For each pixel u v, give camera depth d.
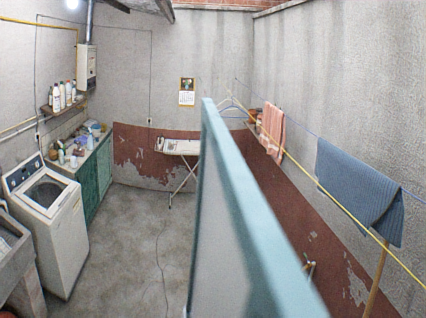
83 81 2.348
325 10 1.145
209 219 0.317
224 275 0.156
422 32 0.329
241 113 2.601
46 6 1.739
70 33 2.262
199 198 0.457
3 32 1.092
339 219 0.562
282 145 1.169
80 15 2.545
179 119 2.617
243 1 2.998
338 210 0.598
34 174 1.098
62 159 1.455
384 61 0.544
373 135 0.525
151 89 2.691
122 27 2.832
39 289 0.480
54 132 1.702
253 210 0.131
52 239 0.699
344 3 0.928
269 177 1.656
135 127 2.607
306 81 1.325
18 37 1.285
